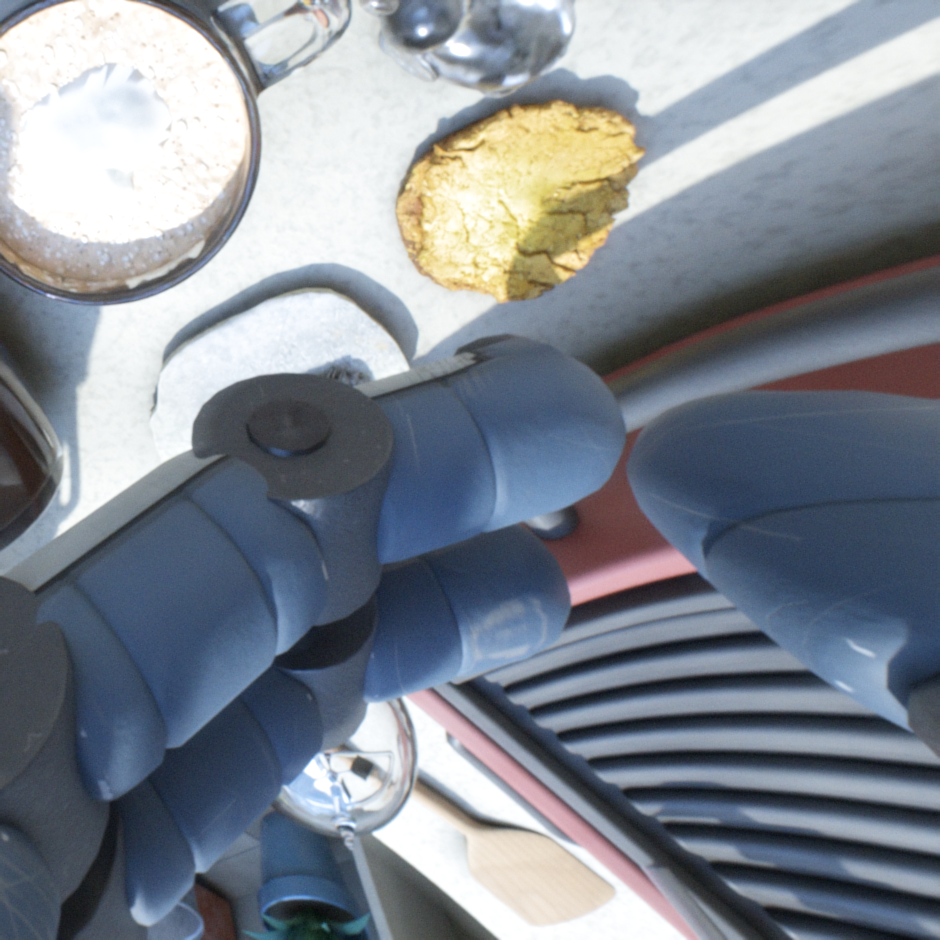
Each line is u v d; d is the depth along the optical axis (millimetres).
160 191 203
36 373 333
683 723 279
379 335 292
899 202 269
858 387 239
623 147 250
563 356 62
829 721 267
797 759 279
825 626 59
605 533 247
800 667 260
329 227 285
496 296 283
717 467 66
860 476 61
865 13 244
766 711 272
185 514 54
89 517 58
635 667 266
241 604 51
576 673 273
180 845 60
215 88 188
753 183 266
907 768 272
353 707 72
